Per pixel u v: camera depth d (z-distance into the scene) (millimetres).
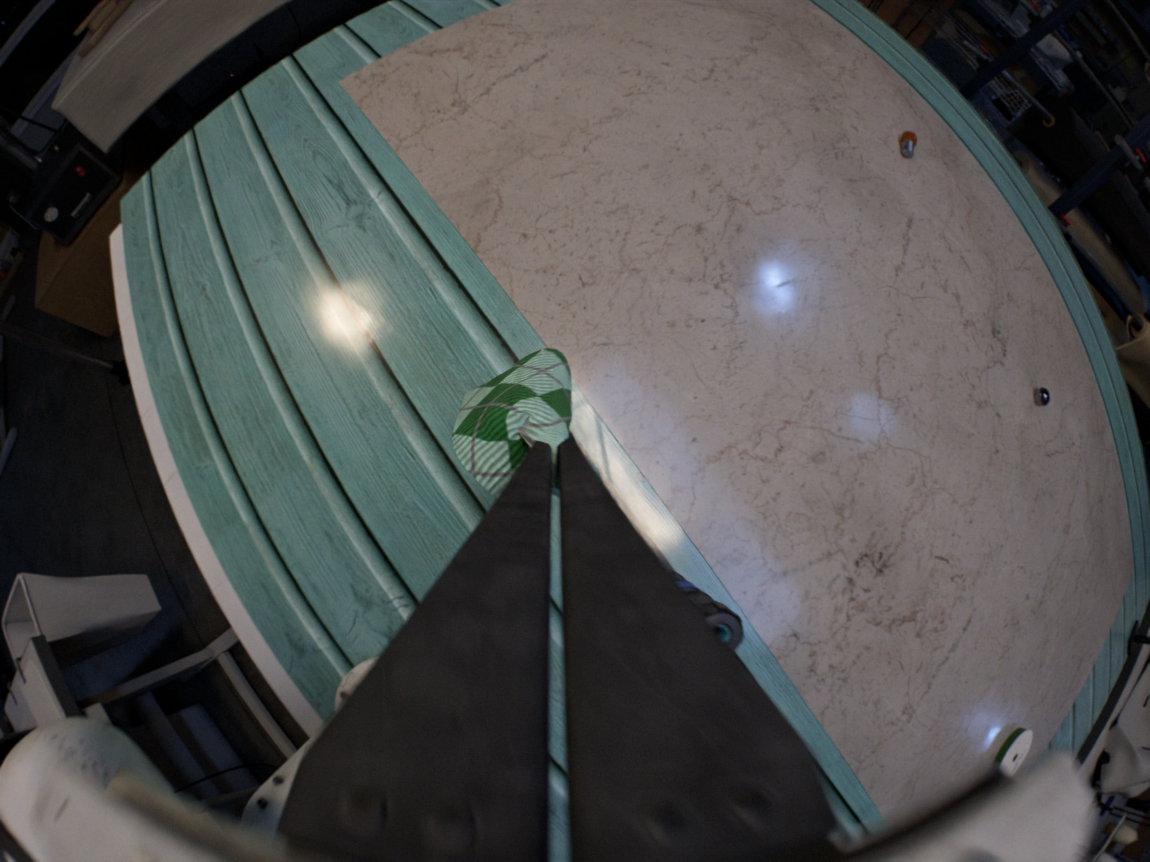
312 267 344
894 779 304
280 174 355
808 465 339
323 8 1319
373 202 353
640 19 399
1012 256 389
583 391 338
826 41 418
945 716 314
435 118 366
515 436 136
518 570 71
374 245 348
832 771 307
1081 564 342
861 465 341
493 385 162
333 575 315
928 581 332
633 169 365
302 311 339
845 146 386
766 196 369
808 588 327
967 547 337
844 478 339
